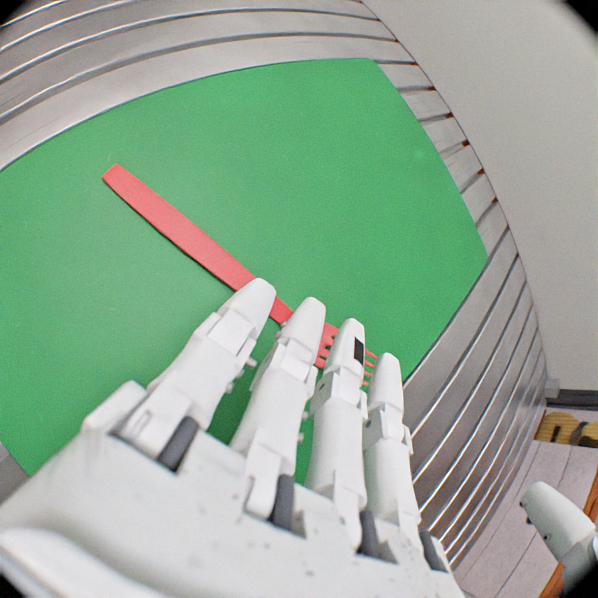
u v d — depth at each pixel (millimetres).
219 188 171
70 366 124
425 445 239
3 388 102
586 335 324
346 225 212
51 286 123
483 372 300
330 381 88
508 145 300
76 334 127
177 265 156
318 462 61
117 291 140
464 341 276
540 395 402
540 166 278
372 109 245
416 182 258
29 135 117
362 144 231
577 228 275
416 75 309
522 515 608
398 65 293
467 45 247
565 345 368
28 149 117
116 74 144
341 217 211
